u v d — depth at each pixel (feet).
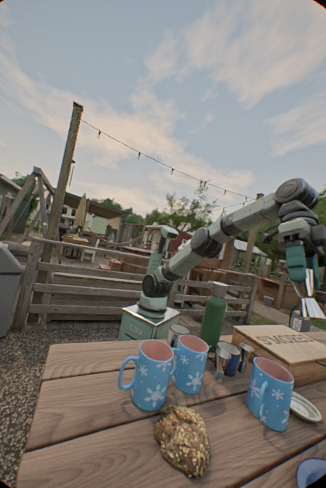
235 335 2.664
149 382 1.408
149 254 16.212
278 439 1.429
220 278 11.784
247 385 1.945
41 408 1.280
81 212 21.031
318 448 1.427
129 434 1.224
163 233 3.261
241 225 1.856
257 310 14.906
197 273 11.980
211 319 2.447
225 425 1.437
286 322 13.223
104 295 7.167
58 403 1.335
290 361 2.013
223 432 1.379
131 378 1.697
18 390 3.949
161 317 2.852
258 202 1.695
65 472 0.985
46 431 1.154
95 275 6.962
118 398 1.466
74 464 1.025
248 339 2.474
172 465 1.112
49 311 6.380
